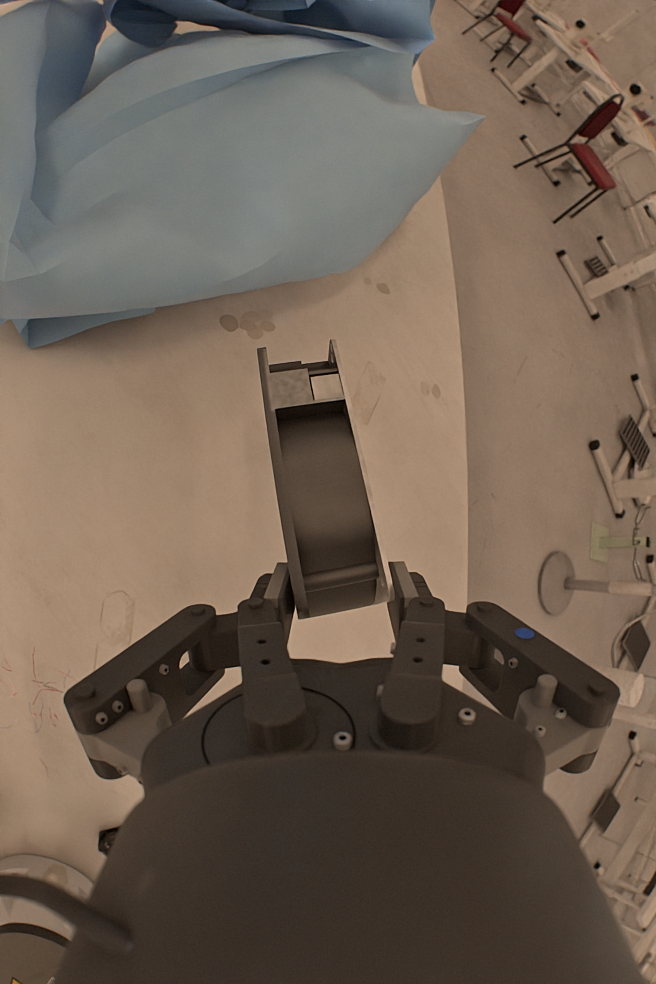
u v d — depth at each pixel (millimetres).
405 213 349
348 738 69
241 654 89
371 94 260
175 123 225
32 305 188
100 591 295
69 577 284
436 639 96
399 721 65
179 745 65
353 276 441
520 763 60
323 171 263
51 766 247
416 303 481
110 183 218
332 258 322
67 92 239
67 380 294
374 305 450
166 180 240
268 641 96
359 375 430
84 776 260
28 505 272
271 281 304
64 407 292
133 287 222
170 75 194
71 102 256
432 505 458
